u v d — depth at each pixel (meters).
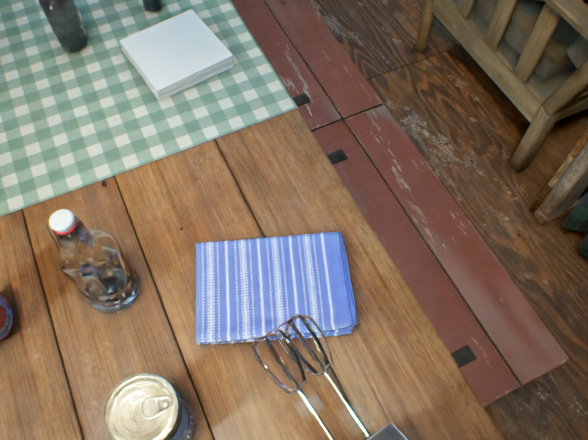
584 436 1.430
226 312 0.797
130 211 0.893
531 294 1.630
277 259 0.839
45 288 0.824
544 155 1.886
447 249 1.198
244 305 0.801
